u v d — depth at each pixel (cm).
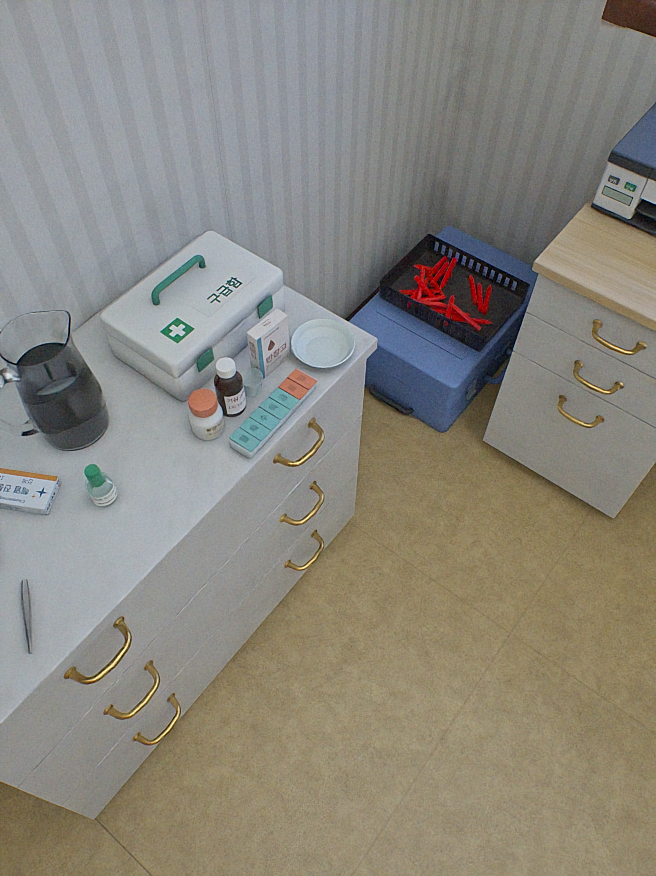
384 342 199.0
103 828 153.3
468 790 157.5
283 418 117.1
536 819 154.4
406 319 203.7
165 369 114.8
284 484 135.0
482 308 203.4
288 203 163.7
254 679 170.4
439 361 195.4
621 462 171.8
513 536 191.0
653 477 201.1
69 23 97.8
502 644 175.2
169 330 116.0
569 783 158.3
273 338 118.1
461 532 191.6
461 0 177.9
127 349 119.5
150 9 107.0
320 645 174.9
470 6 182.0
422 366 194.4
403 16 161.3
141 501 110.3
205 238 128.0
